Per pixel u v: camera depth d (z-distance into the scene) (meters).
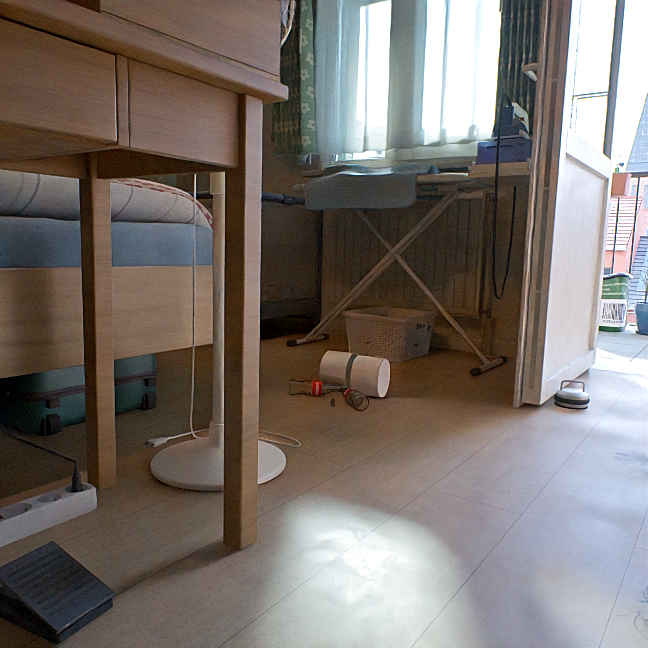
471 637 0.754
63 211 1.358
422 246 2.873
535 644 0.744
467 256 2.754
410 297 2.937
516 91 2.489
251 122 0.868
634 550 0.987
